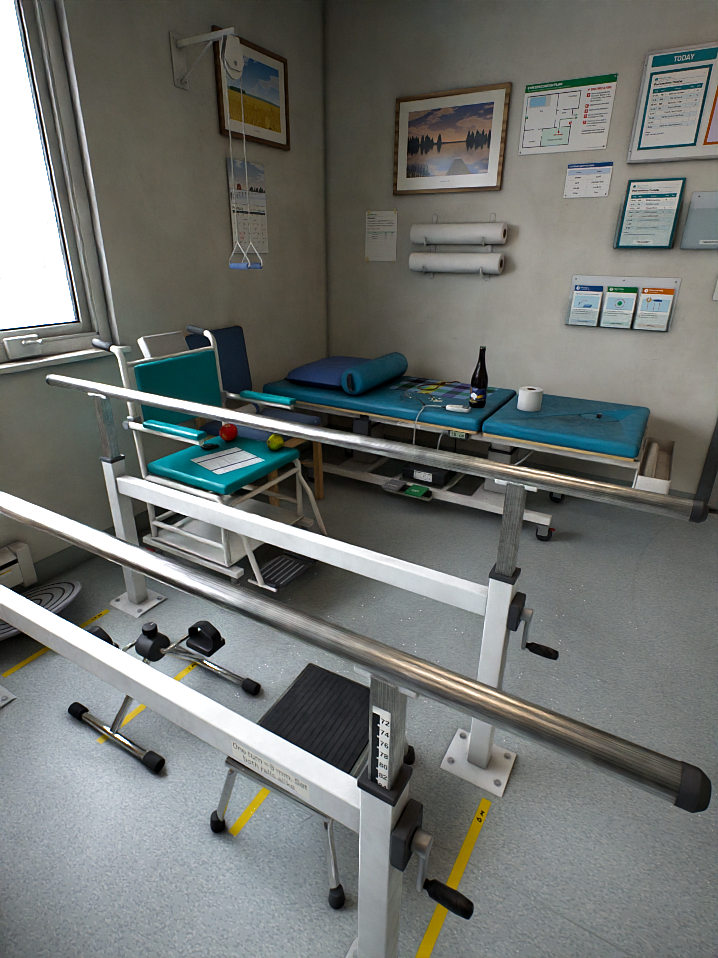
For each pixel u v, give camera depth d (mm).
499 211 2876
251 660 1819
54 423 2136
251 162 2758
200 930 1100
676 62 2309
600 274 2735
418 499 2995
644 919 1124
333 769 833
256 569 1951
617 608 2098
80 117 1992
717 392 2649
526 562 2401
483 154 2815
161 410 2060
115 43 2037
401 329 3396
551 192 2723
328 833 1114
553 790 1390
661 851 1251
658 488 2192
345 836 1278
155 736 1534
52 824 1299
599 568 2360
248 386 2921
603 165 2572
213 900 1151
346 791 800
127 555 878
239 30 2522
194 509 1708
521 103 2661
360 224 3300
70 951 1066
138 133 2191
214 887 1174
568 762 1466
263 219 2905
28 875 1194
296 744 1246
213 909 1135
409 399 2765
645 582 2263
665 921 1121
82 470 2285
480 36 2654
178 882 1183
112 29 2016
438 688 621
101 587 2202
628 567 2369
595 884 1185
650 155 2460
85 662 1091
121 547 891
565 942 1085
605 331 2810
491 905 1146
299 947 1074
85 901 1147
